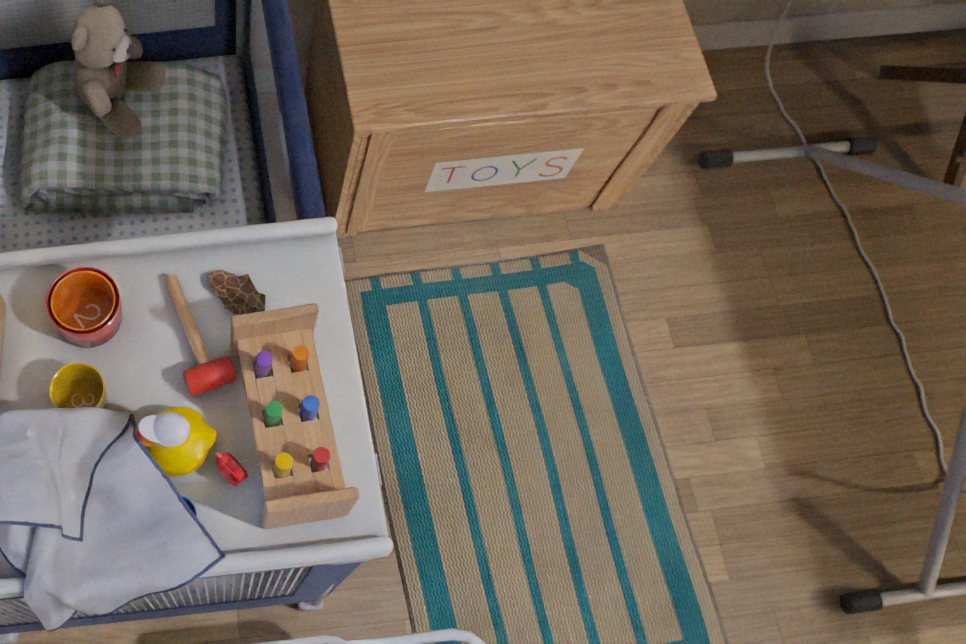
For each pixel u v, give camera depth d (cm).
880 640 171.1
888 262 197.0
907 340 190.9
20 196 181.8
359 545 103.1
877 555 176.4
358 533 105.7
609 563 177.6
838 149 203.6
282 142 130.7
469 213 198.9
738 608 174.3
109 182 177.3
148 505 104.1
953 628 171.2
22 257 116.7
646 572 176.8
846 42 216.5
